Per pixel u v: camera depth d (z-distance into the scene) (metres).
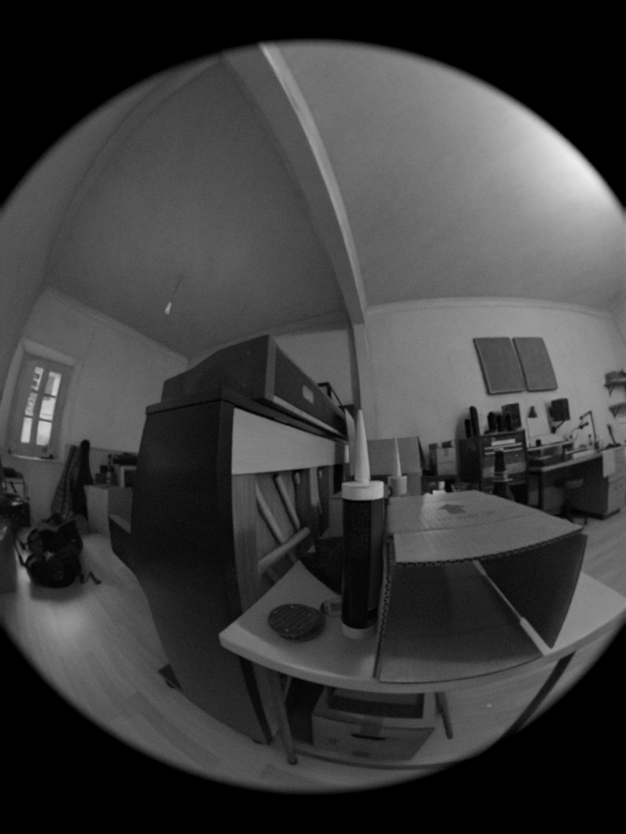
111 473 1.961
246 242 1.550
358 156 0.748
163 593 0.295
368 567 0.190
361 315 2.376
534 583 0.105
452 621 0.153
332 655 0.143
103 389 2.141
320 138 0.619
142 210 0.889
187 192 0.896
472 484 1.546
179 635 0.262
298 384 0.578
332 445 0.977
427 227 1.283
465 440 1.738
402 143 0.575
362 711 0.173
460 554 0.114
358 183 0.982
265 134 0.567
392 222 1.314
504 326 1.910
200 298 2.235
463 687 0.059
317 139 0.624
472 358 2.042
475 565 0.272
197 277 1.883
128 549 0.366
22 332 0.827
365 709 0.178
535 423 1.606
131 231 1.038
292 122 0.421
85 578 0.637
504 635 0.090
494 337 1.901
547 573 0.092
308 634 0.173
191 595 0.267
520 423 1.508
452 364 2.129
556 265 0.995
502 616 0.120
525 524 0.120
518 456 1.267
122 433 2.432
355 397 2.487
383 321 2.540
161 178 0.685
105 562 0.933
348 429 1.007
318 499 0.836
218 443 0.297
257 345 0.438
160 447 0.354
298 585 0.310
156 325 2.578
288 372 0.520
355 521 0.206
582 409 1.284
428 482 2.007
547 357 1.562
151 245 1.286
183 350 3.449
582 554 0.056
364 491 0.209
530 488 1.441
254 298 2.385
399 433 2.227
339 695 0.235
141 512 0.354
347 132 0.563
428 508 0.265
